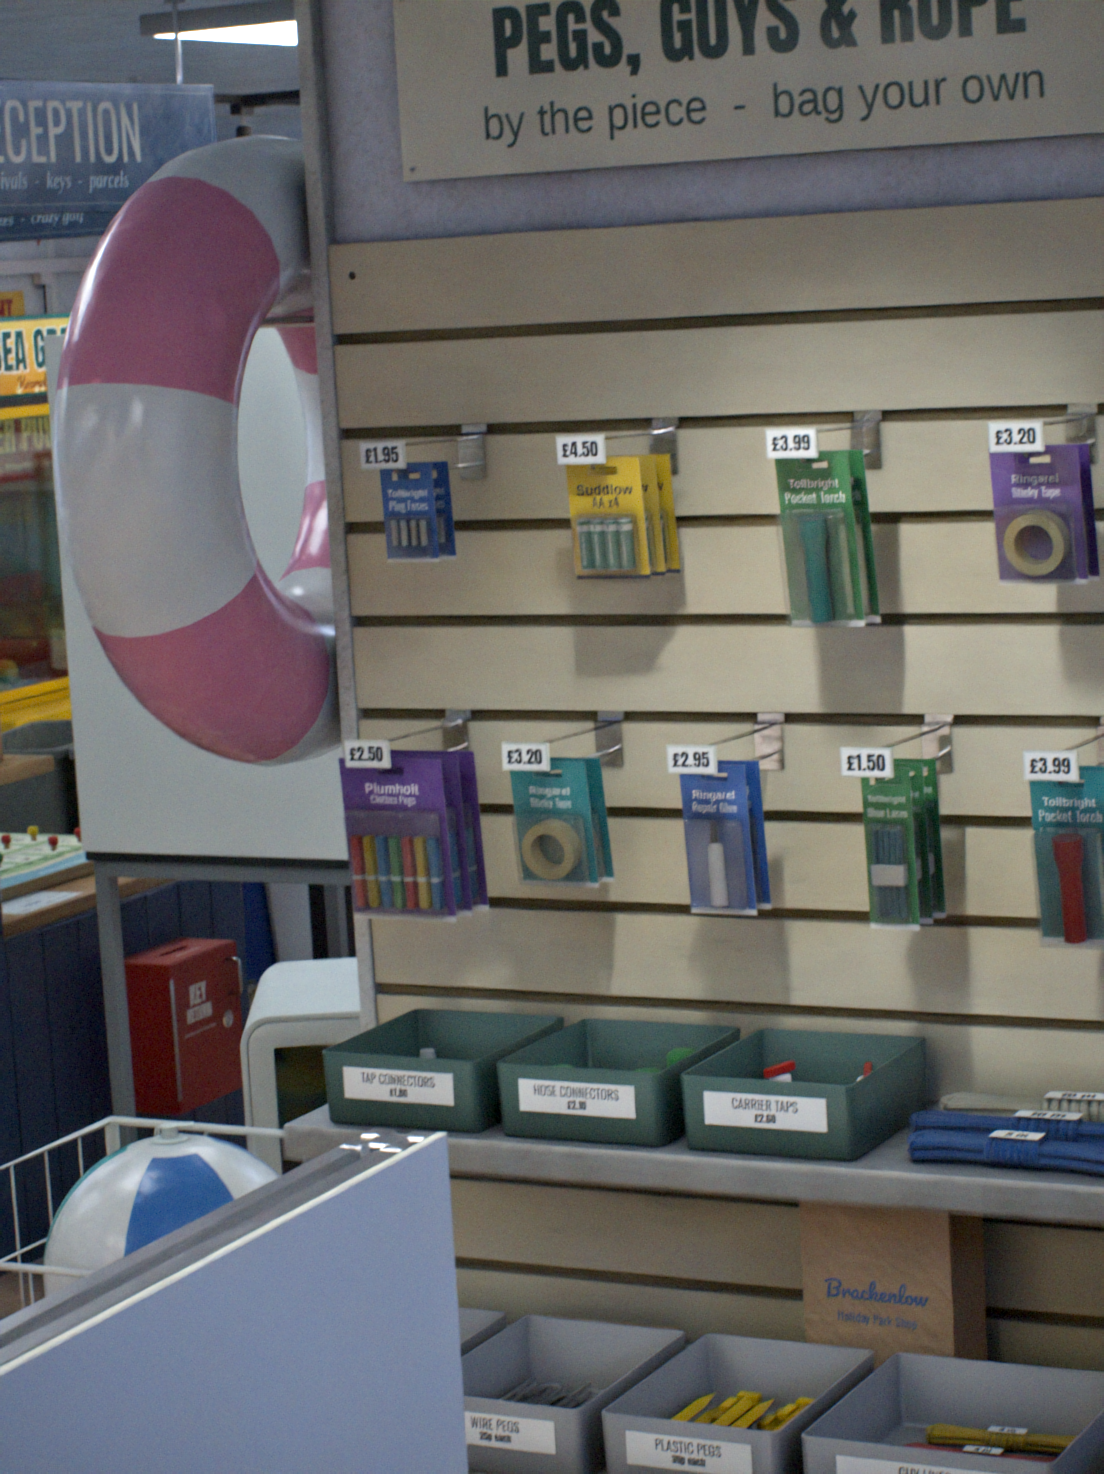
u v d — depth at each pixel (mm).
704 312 3350
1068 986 3265
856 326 3277
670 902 3453
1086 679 3216
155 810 5944
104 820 5996
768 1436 3005
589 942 3503
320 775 5781
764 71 3282
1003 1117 3180
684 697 3415
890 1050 3319
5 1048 6256
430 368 3500
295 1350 1669
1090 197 3172
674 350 3370
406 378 3515
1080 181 3174
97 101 4875
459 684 3534
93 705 5974
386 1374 1751
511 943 3546
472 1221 3613
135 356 3374
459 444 3492
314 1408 1685
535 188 3439
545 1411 3109
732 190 3339
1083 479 3084
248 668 3484
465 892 3449
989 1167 3095
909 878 3179
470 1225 3615
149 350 3376
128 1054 6084
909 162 3250
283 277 3535
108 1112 6554
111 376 3374
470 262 3463
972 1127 3172
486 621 3524
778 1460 3008
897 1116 3234
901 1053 3241
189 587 3408
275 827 5836
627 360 3395
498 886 3544
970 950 3308
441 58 3442
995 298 3209
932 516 3281
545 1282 3581
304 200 3563
